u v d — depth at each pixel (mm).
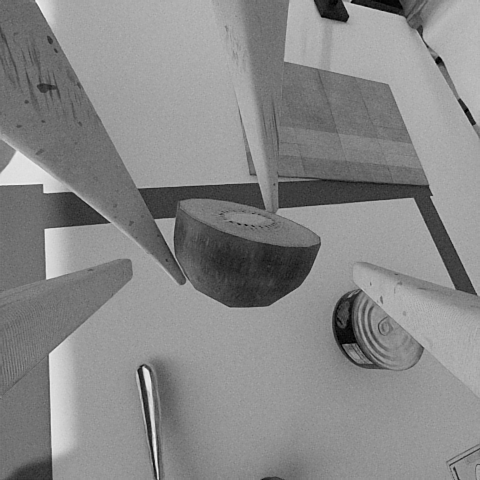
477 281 395
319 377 276
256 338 271
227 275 87
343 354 292
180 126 332
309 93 421
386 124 454
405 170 426
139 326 244
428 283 52
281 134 372
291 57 447
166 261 103
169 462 216
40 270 235
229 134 351
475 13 539
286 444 246
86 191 75
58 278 52
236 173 333
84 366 221
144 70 346
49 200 257
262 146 113
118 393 222
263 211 131
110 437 211
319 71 449
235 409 243
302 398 264
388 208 391
